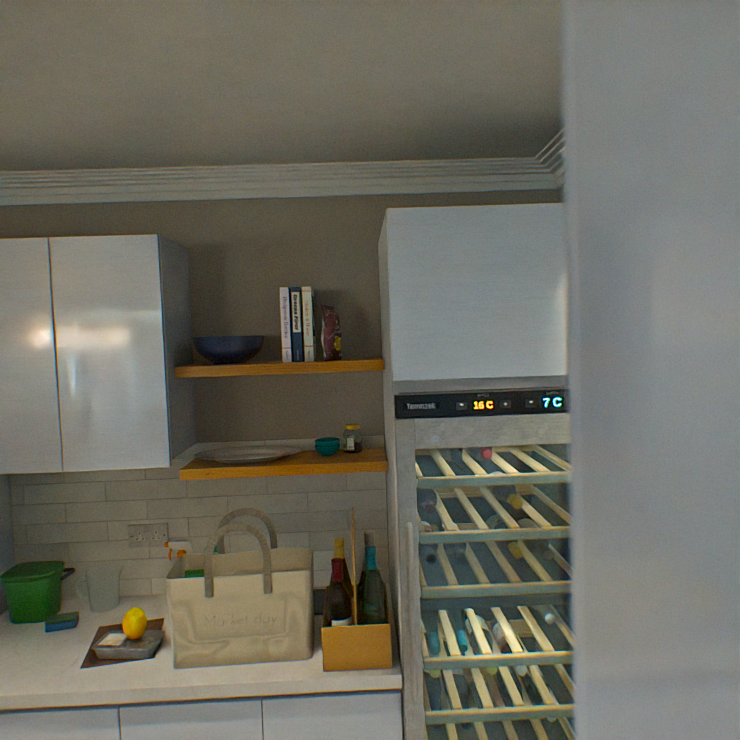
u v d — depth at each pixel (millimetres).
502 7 1154
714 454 302
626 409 399
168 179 2178
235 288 2257
